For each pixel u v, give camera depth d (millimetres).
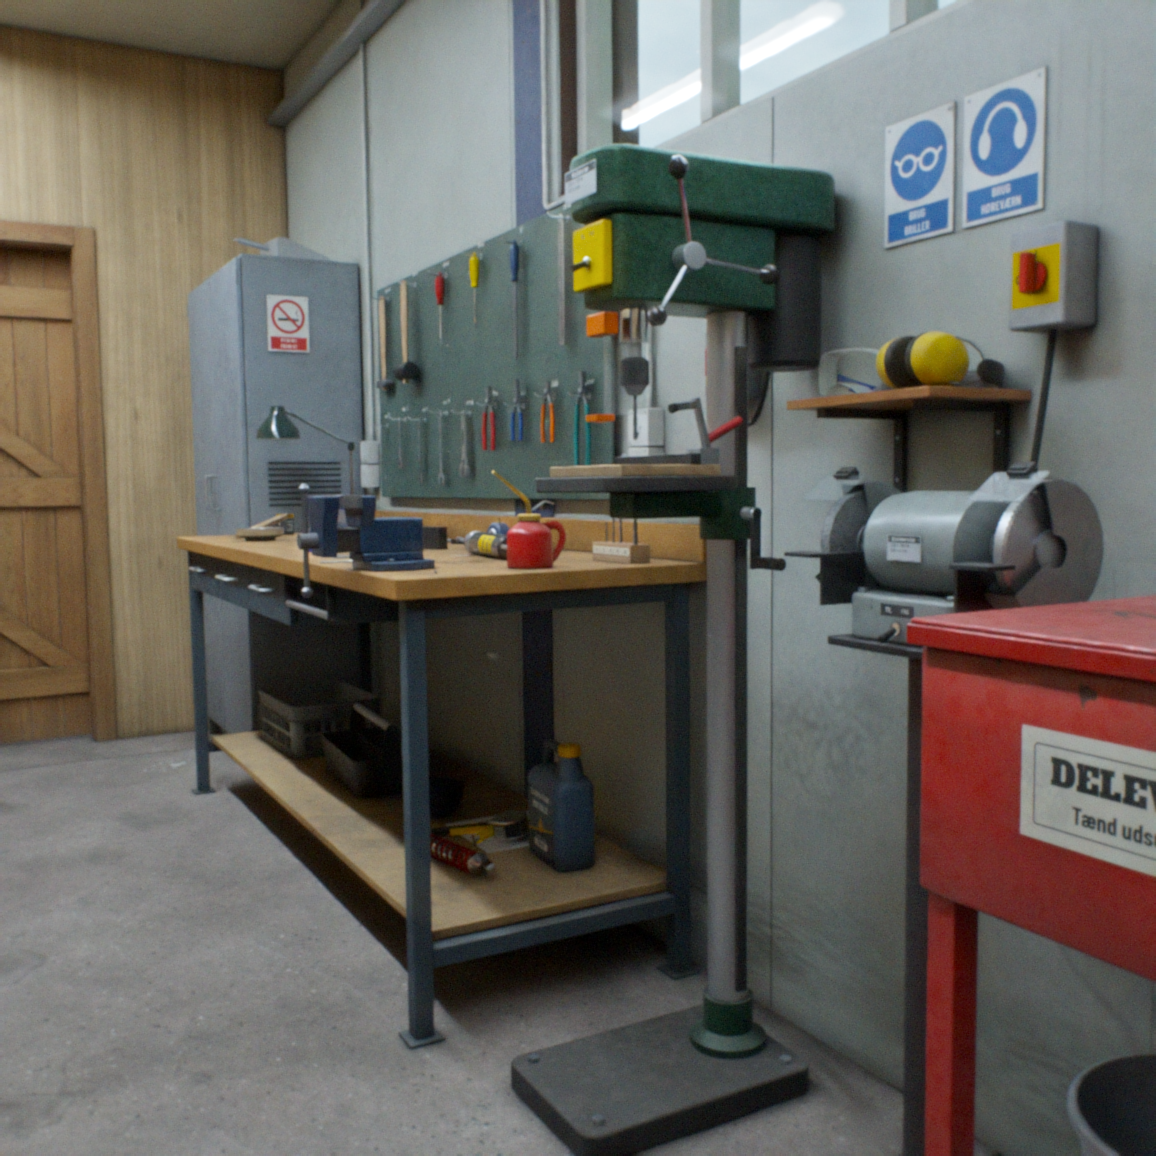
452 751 3747
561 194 2948
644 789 2716
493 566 2385
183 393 4958
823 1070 2089
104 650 4859
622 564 2401
